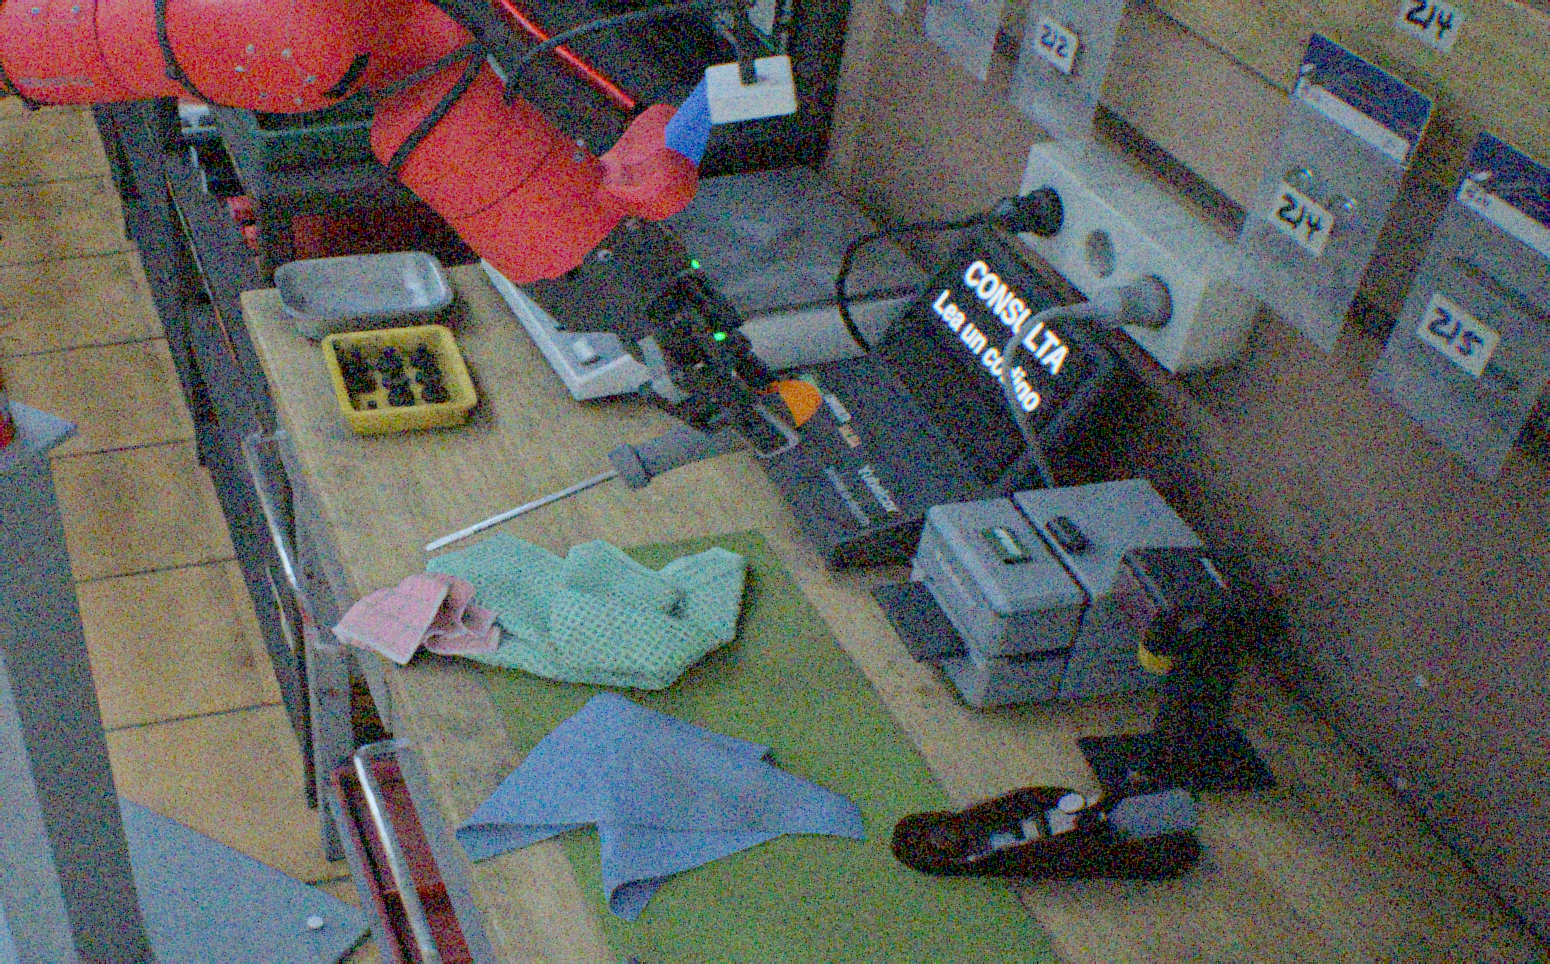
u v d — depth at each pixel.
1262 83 1.197
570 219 0.887
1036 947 1.102
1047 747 1.238
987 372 1.400
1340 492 1.202
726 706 1.272
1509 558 1.073
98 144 3.904
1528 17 0.959
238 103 0.867
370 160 1.784
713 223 1.661
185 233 2.662
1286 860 1.155
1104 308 1.260
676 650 1.281
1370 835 1.170
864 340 1.544
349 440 1.541
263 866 2.272
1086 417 1.318
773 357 1.582
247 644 2.622
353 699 2.305
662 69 1.936
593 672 1.285
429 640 1.319
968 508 1.272
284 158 1.762
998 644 1.215
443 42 0.869
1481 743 1.124
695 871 1.155
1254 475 1.284
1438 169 1.039
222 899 2.232
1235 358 1.273
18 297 3.406
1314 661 1.261
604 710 1.235
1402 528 1.153
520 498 1.472
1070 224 1.355
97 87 0.896
